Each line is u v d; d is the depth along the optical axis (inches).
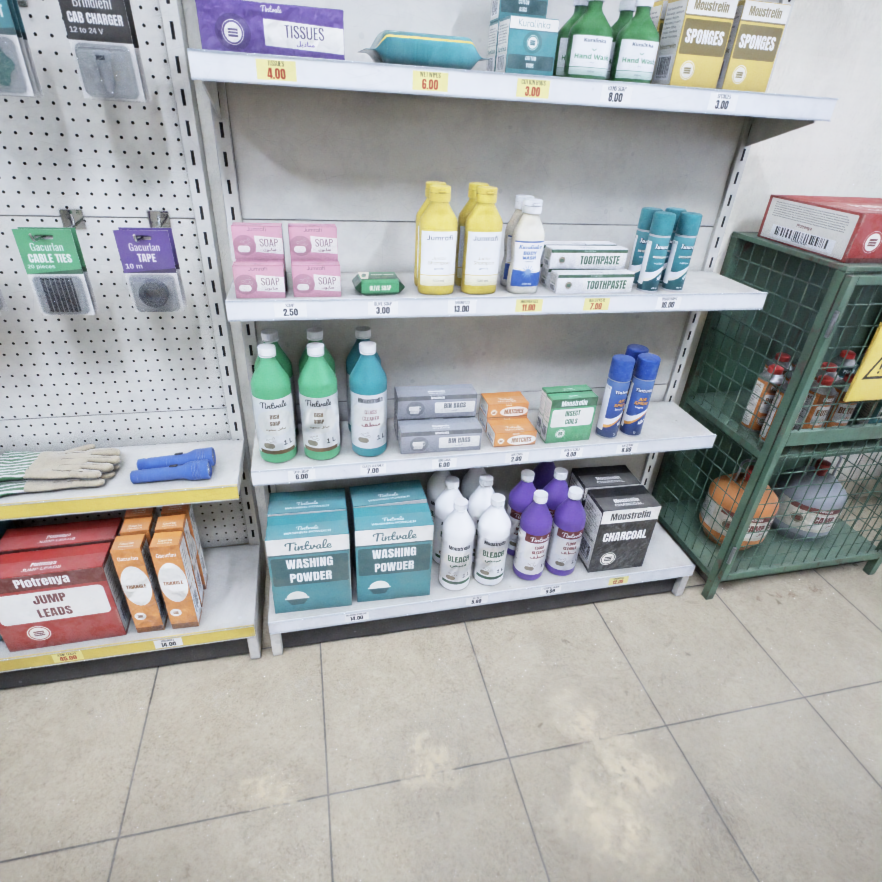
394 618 58.64
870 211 46.72
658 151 50.46
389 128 44.76
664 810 46.19
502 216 50.37
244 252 41.88
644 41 38.92
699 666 58.57
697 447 59.15
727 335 64.89
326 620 54.98
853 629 64.04
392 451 52.91
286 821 44.00
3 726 49.25
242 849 42.21
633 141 49.52
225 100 41.12
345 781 46.81
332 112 43.33
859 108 54.71
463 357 56.86
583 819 45.27
